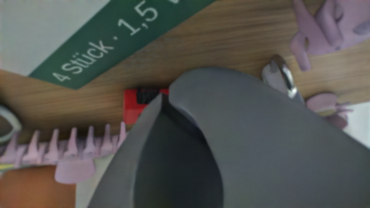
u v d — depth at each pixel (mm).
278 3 76
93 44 58
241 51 105
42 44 54
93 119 166
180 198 54
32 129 162
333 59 137
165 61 101
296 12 73
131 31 55
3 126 145
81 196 287
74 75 71
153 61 99
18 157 137
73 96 120
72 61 63
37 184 197
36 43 53
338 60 140
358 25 59
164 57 98
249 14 79
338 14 68
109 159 312
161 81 122
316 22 62
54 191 198
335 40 55
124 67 100
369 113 339
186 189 59
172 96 70
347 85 208
